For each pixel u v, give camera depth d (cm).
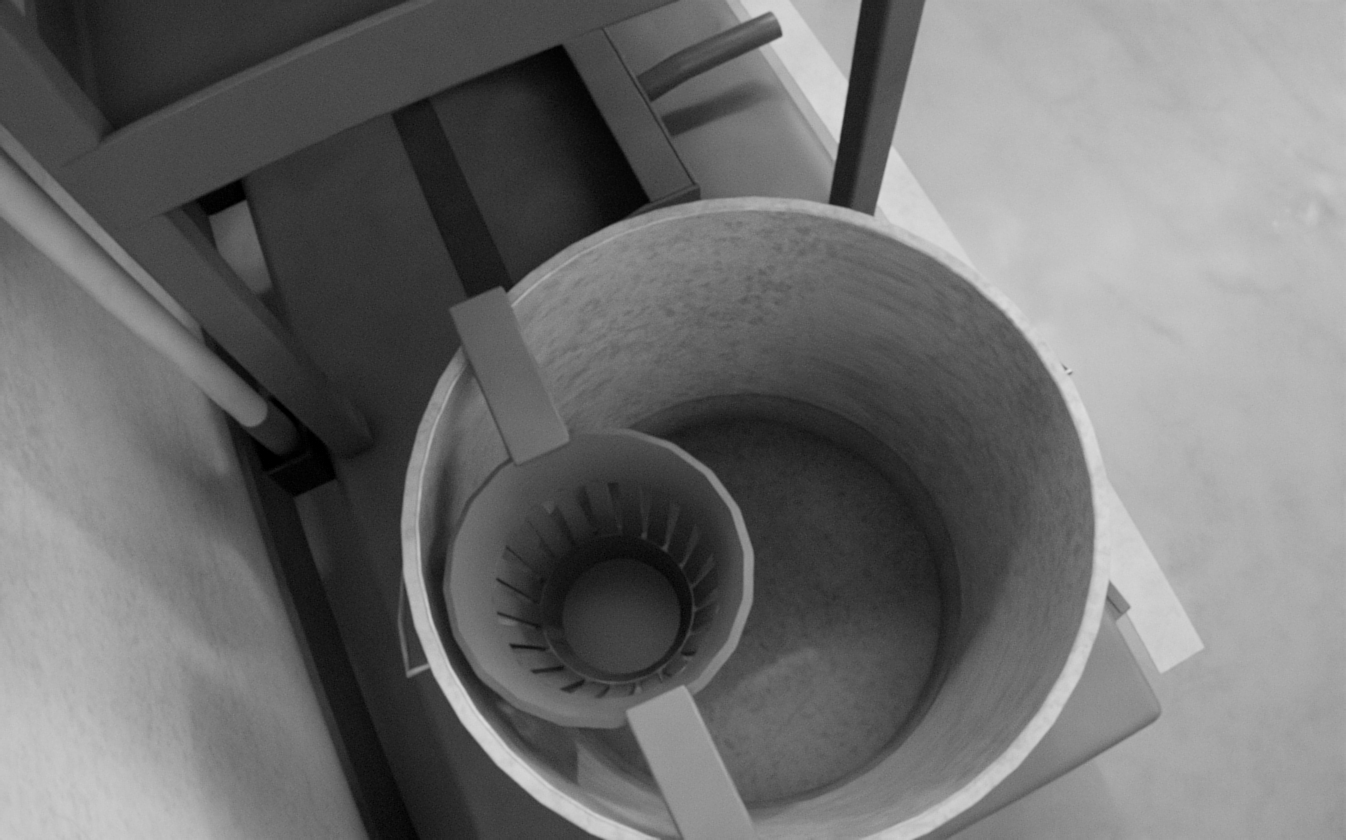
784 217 49.9
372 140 85.0
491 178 82.5
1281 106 105.5
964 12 111.2
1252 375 94.0
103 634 48.8
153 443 67.1
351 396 76.5
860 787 55.4
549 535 50.2
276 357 58.6
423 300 79.2
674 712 40.6
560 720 40.9
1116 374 94.7
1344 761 80.4
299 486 75.9
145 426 66.9
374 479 74.1
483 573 45.6
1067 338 96.2
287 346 59.3
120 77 46.3
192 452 74.2
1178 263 98.7
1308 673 83.5
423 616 43.2
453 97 85.7
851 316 56.5
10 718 37.4
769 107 84.3
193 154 41.6
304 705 73.9
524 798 65.6
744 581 42.5
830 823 46.0
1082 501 44.7
